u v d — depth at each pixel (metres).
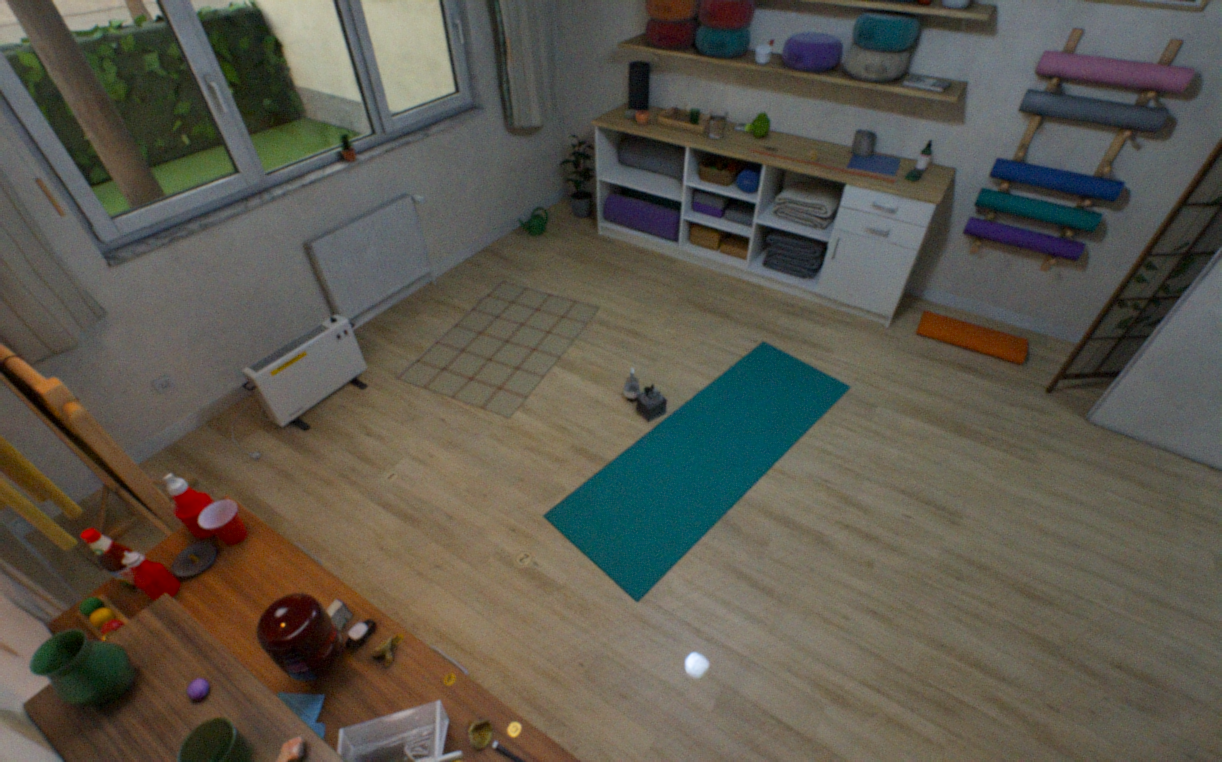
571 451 2.981
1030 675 2.181
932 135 3.426
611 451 2.982
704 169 3.882
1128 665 2.209
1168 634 2.298
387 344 3.616
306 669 1.279
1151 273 2.792
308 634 1.232
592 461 2.933
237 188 2.885
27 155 2.169
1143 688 2.149
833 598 2.401
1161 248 2.694
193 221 2.758
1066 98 2.915
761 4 3.506
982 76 3.139
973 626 2.318
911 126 3.457
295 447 2.991
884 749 1.998
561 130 4.793
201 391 3.048
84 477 2.727
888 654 2.235
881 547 2.579
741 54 3.559
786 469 2.901
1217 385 2.709
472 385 3.338
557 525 2.648
